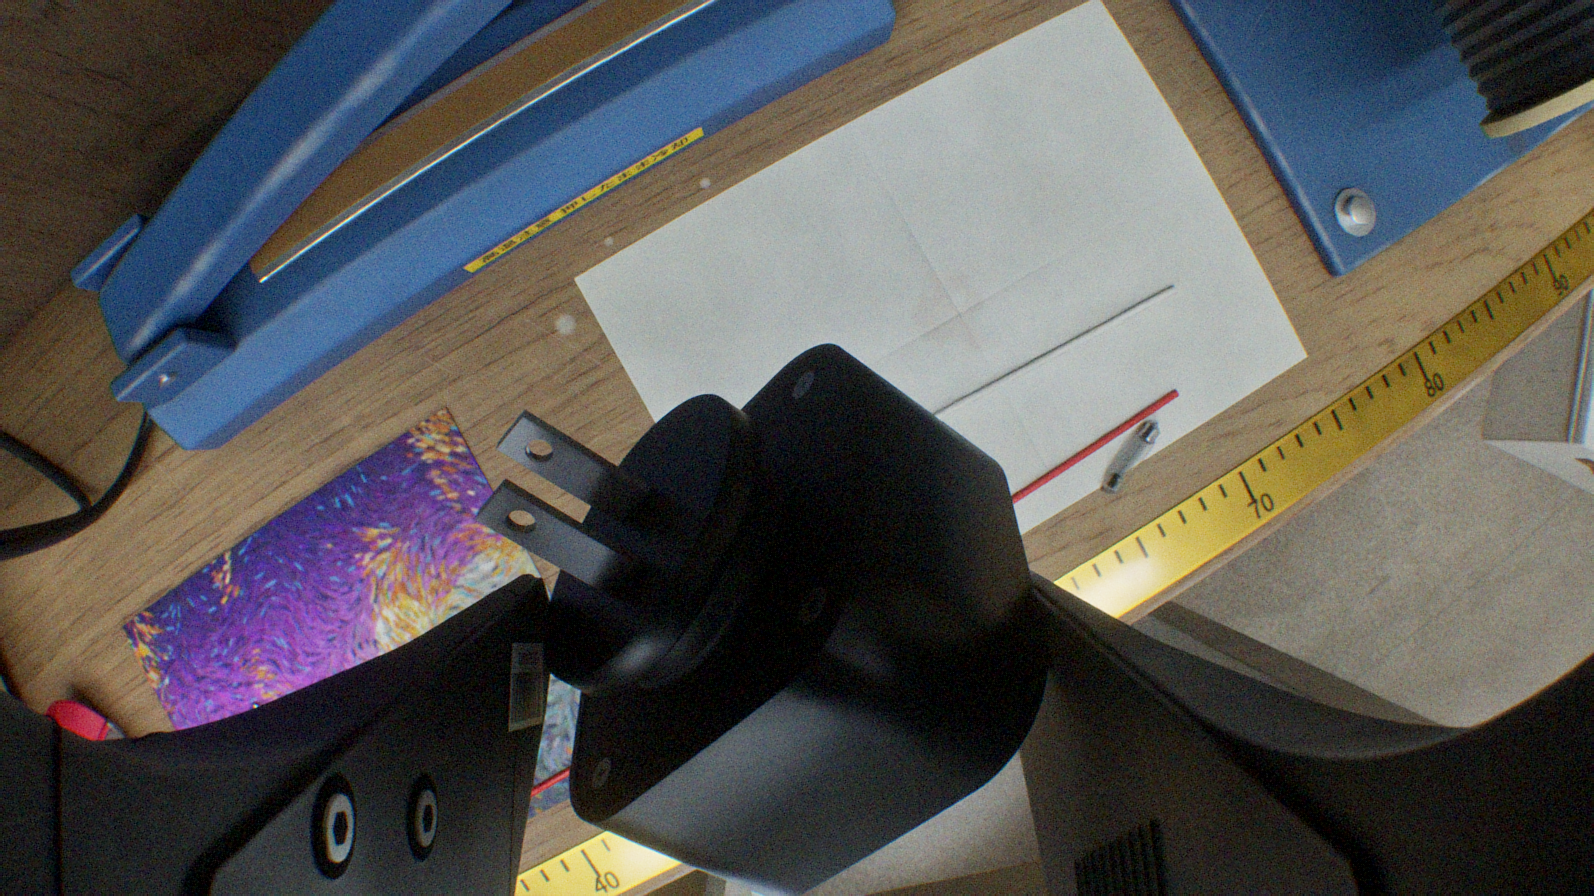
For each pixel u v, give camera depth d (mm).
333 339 384
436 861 96
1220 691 89
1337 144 404
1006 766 1227
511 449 132
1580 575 1227
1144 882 92
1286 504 419
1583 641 1229
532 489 418
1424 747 51
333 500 416
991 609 122
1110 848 101
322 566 417
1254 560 1223
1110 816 102
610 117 370
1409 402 418
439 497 417
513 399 417
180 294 318
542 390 417
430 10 261
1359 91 404
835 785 120
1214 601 1224
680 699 126
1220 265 417
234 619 417
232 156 295
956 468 140
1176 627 947
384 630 418
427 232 372
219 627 417
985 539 132
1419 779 51
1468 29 259
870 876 1229
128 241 329
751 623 123
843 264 416
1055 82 415
